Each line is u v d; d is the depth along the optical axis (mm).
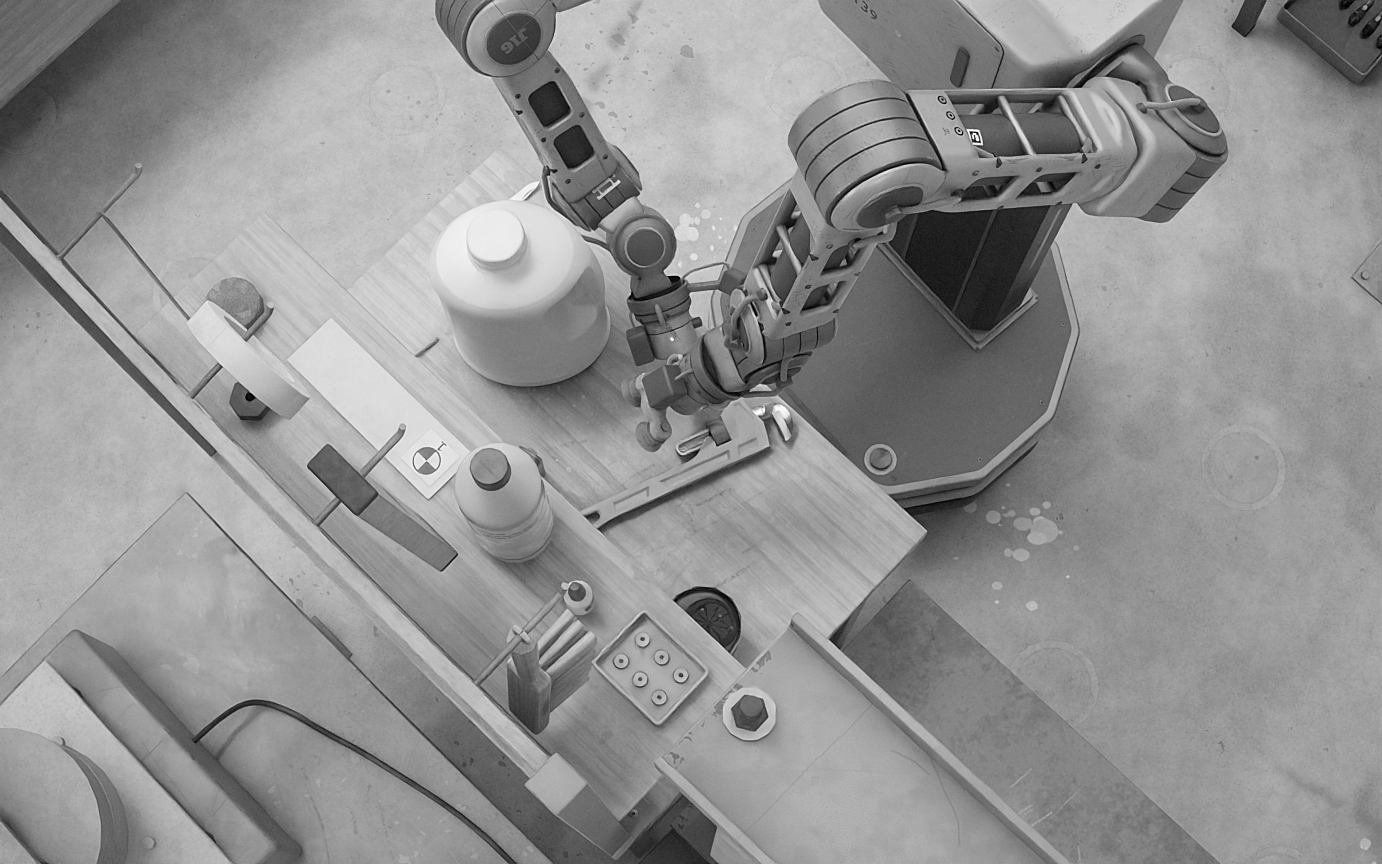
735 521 1939
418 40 3047
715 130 3004
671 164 2986
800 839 1253
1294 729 2737
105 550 2794
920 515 2826
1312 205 2984
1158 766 2720
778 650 1290
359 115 3007
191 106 3010
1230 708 2746
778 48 3049
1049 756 2110
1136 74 1495
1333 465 2857
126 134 2995
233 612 1985
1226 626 2782
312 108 3010
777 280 1468
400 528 1302
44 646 1970
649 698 1573
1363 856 2682
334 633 2763
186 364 1656
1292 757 2725
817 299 1476
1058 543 2816
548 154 1739
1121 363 2900
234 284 1655
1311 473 2853
